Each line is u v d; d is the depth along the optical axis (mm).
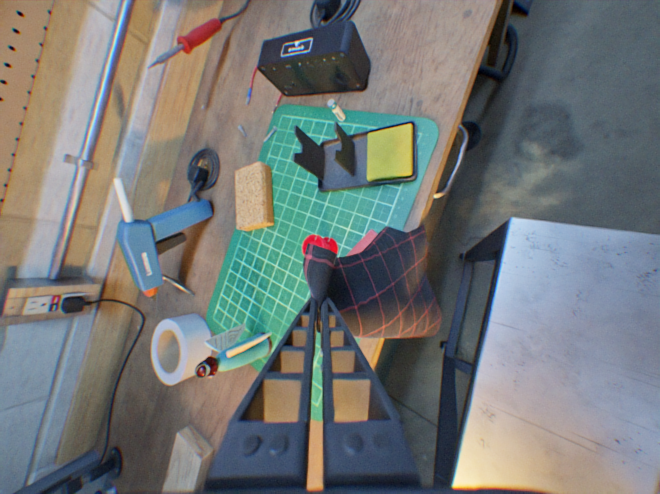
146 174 530
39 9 354
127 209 374
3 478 500
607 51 908
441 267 1094
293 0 450
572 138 929
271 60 347
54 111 410
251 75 483
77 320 525
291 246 388
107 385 595
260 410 74
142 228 388
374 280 216
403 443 56
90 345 538
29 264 440
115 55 435
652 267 196
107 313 548
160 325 452
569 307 216
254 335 404
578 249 217
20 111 367
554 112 963
